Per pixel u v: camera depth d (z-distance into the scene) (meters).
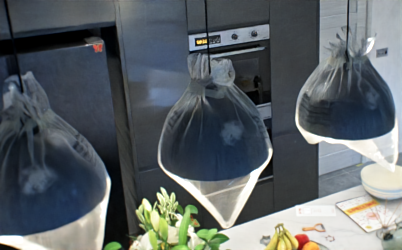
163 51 3.044
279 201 3.791
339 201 2.648
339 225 2.439
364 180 2.609
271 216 2.539
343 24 4.409
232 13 3.192
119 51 2.929
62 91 2.689
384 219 2.336
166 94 3.128
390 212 2.508
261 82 3.433
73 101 2.730
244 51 3.243
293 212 2.565
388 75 4.823
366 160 4.990
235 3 3.184
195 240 1.744
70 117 2.746
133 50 2.955
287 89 3.551
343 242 2.308
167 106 3.152
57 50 2.622
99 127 2.837
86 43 2.735
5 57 2.566
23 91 1.164
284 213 2.560
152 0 2.929
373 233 2.365
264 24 3.350
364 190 2.745
